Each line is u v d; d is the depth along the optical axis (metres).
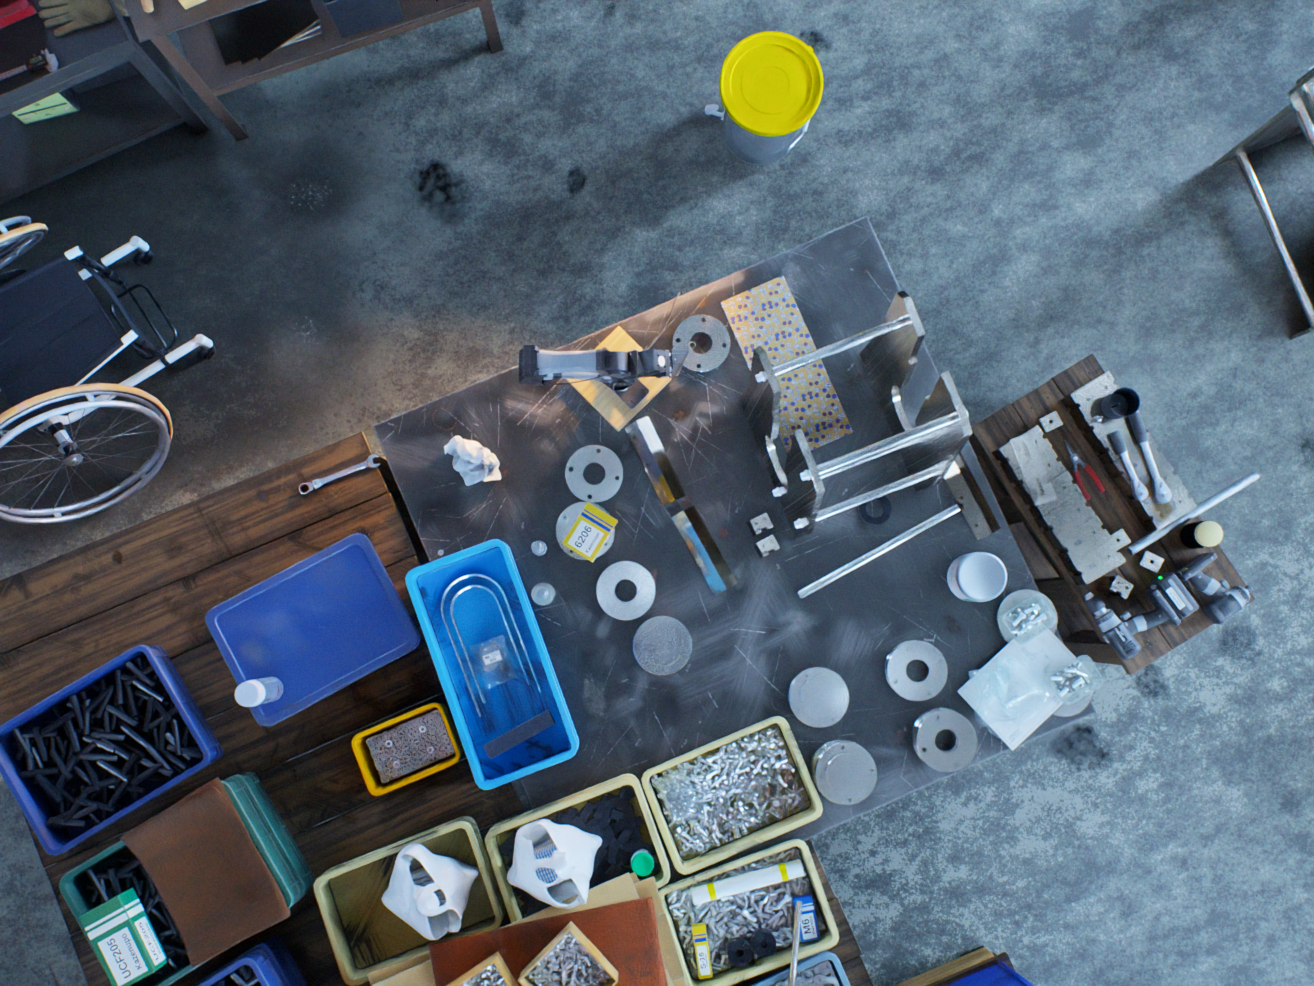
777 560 3.715
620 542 3.713
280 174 4.428
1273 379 4.414
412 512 3.712
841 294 3.786
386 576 3.595
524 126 4.456
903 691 3.632
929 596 3.712
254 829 3.376
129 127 4.286
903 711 3.682
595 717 3.668
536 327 4.395
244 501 3.709
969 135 4.474
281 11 4.073
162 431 4.117
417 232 4.418
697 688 3.679
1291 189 4.472
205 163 4.428
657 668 3.654
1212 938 4.250
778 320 3.772
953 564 3.680
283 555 3.697
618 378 3.517
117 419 4.348
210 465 4.338
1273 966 4.245
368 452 3.726
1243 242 4.454
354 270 4.403
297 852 3.611
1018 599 3.688
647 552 3.712
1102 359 4.412
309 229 4.413
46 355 3.989
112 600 3.679
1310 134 4.009
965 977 3.950
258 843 3.371
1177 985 4.235
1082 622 4.167
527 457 3.731
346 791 3.641
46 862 3.615
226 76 4.072
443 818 3.638
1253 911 4.259
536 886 3.326
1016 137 4.476
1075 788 4.285
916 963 4.229
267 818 3.504
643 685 3.678
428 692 3.668
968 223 4.448
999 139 4.475
